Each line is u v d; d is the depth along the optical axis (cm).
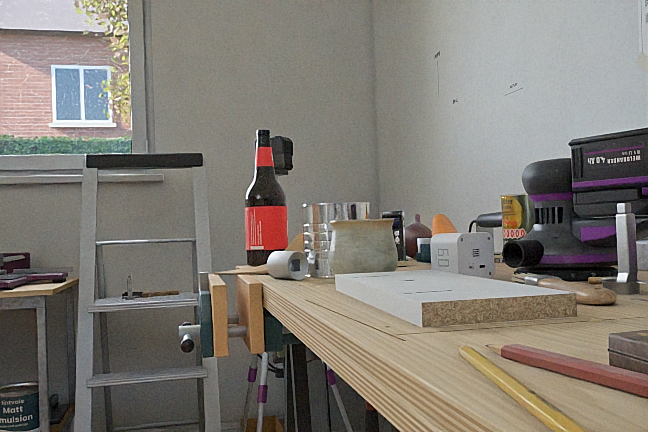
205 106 260.5
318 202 270.2
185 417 255.3
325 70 272.5
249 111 264.5
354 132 274.7
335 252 78.5
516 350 31.8
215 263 259.7
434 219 105.4
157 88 256.3
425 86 220.1
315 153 270.5
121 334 250.6
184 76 258.9
